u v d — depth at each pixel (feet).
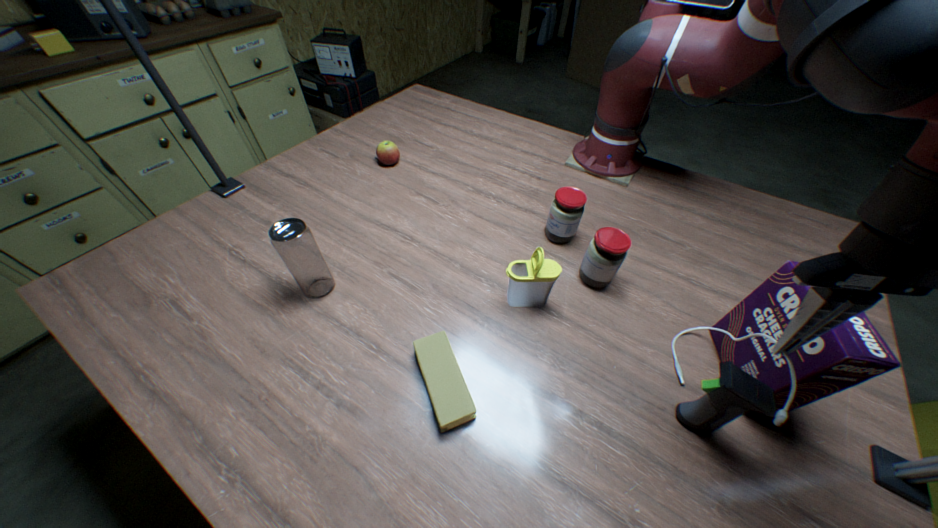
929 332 5.105
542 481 1.593
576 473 1.618
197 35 4.243
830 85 0.732
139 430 1.687
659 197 3.055
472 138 3.646
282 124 5.729
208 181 5.148
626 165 3.213
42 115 3.573
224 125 4.999
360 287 2.303
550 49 13.051
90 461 3.711
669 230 2.768
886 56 0.630
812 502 1.568
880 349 1.321
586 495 1.561
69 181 3.908
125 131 4.122
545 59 12.317
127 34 2.034
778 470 1.650
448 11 10.573
